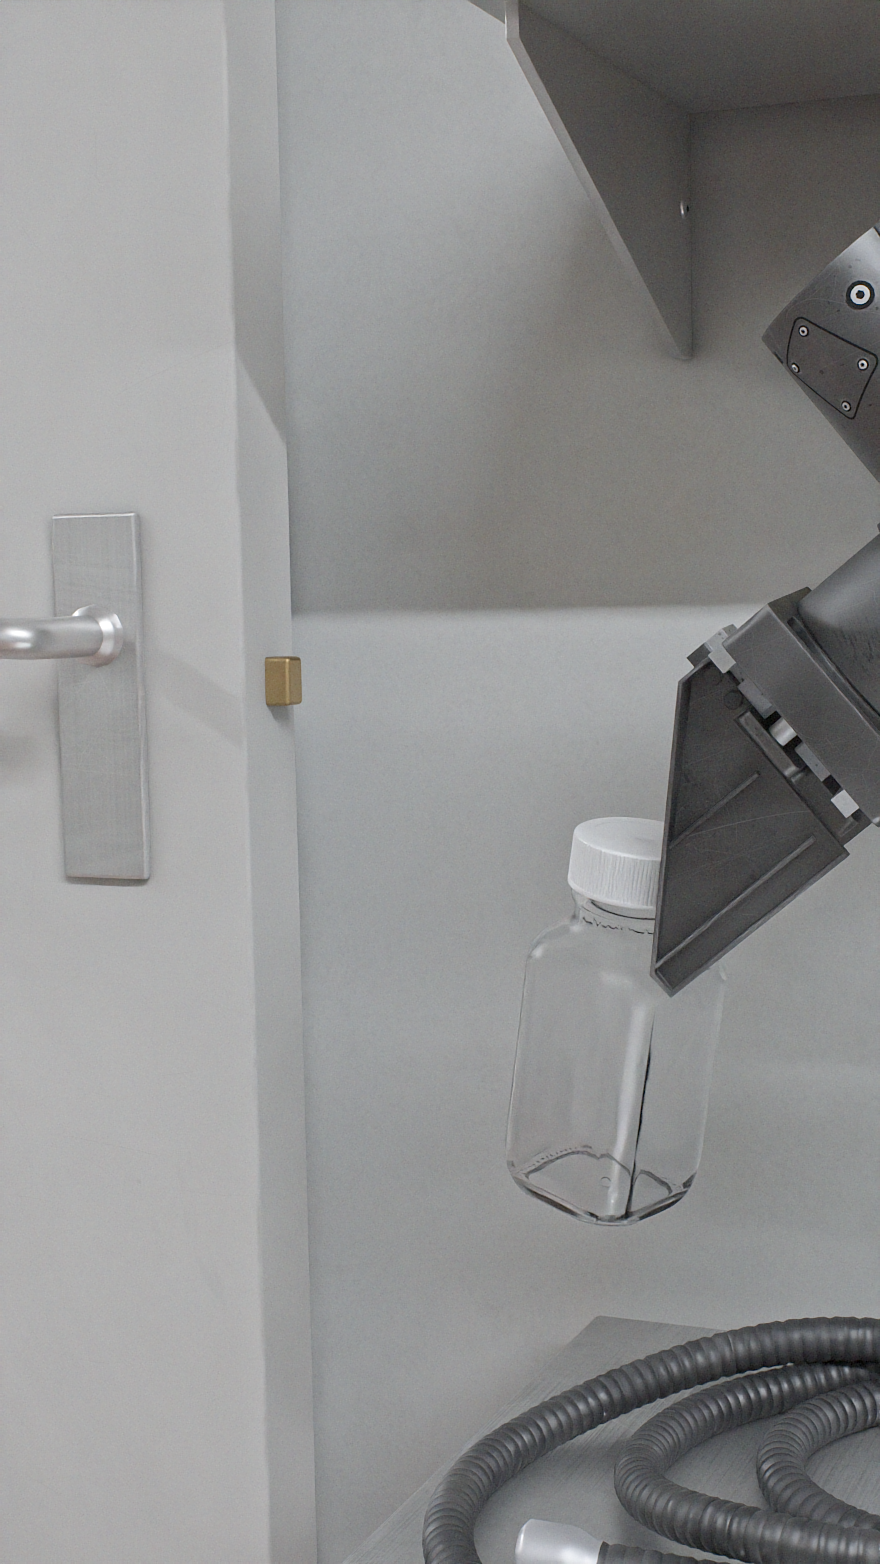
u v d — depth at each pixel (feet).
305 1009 3.321
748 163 2.936
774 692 2.102
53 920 2.996
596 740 3.098
